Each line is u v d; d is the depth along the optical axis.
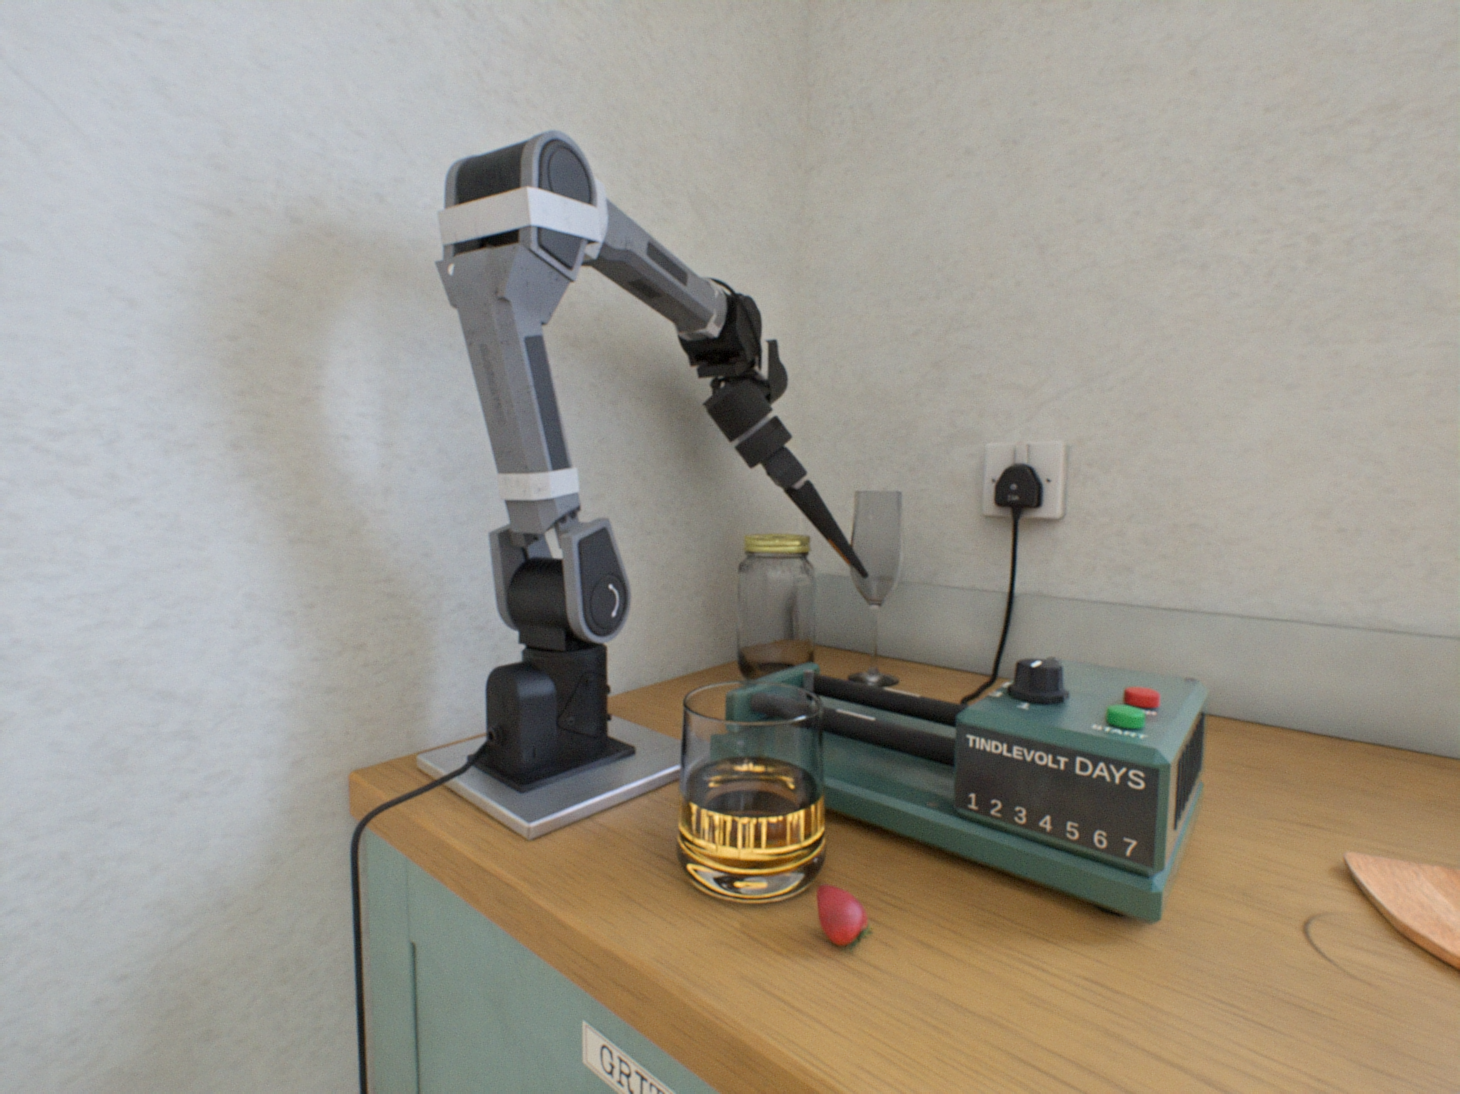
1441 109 0.573
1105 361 0.744
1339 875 0.395
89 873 0.433
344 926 0.553
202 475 0.465
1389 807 0.480
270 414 0.493
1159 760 0.329
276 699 0.506
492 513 0.631
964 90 0.823
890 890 0.376
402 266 0.557
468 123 0.592
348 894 0.554
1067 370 0.768
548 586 0.499
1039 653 0.775
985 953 0.326
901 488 0.905
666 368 0.787
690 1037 0.297
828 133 0.944
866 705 0.557
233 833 0.491
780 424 0.736
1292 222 0.638
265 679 0.500
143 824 0.452
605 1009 0.353
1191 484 0.700
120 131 0.424
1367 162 0.604
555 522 0.490
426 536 0.585
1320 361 0.631
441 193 0.578
